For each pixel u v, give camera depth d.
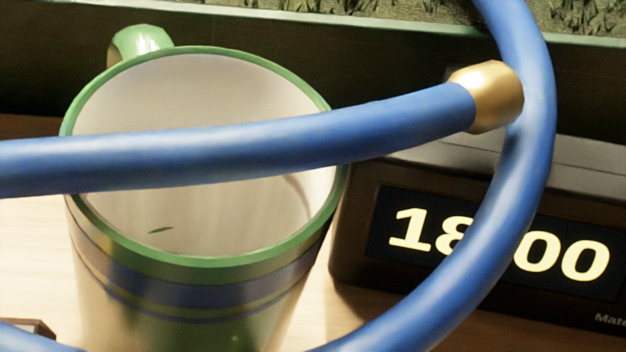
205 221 0.457
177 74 0.419
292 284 0.388
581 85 0.517
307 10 0.504
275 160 0.368
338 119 0.379
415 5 0.513
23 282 0.463
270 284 0.375
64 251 0.474
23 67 0.507
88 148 0.360
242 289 0.370
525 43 0.460
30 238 0.476
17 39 0.498
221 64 0.418
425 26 0.500
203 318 0.378
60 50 0.502
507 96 0.415
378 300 0.474
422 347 0.382
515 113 0.419
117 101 0.411
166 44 0.433
